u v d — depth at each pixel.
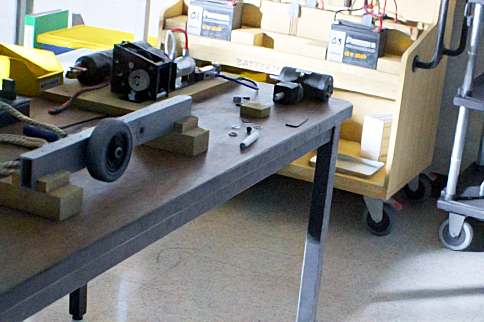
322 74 2.329
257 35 3.639
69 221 1.508
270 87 2.419
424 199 4.053
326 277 3.318
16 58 2.113
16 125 1.922
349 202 4.008
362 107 4.099
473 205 3.572
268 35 3.679
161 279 3.149
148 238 1.666
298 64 3.559
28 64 2.227
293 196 3.993
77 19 4.562
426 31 3.585
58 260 1.375
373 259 3.505
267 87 2.415
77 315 2.816
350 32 3.476
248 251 3.436
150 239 1.673
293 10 3.636
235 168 1.838
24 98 1.956
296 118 2.187
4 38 4.749
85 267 1.502
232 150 1.923
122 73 2.209
